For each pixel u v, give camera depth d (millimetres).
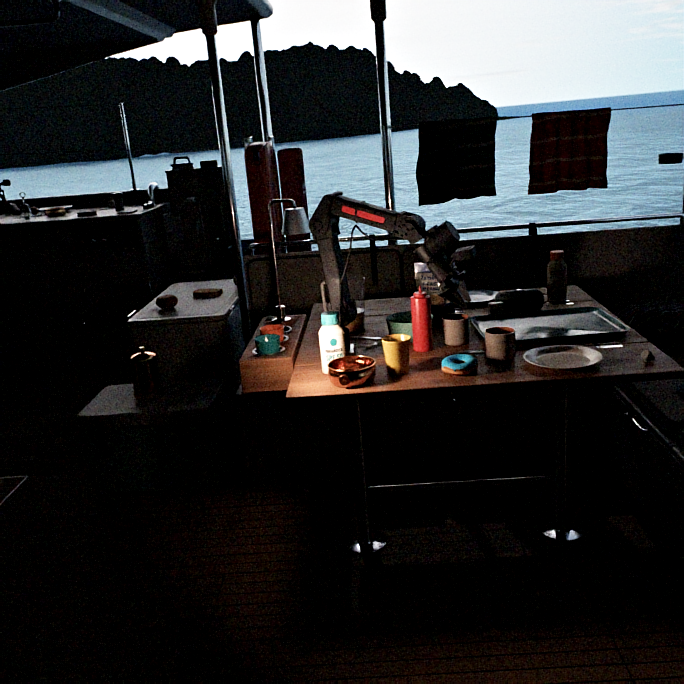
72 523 2787
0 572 2498
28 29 4199
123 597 2307
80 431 2890
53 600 2320
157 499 2923
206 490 2966
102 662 2024
